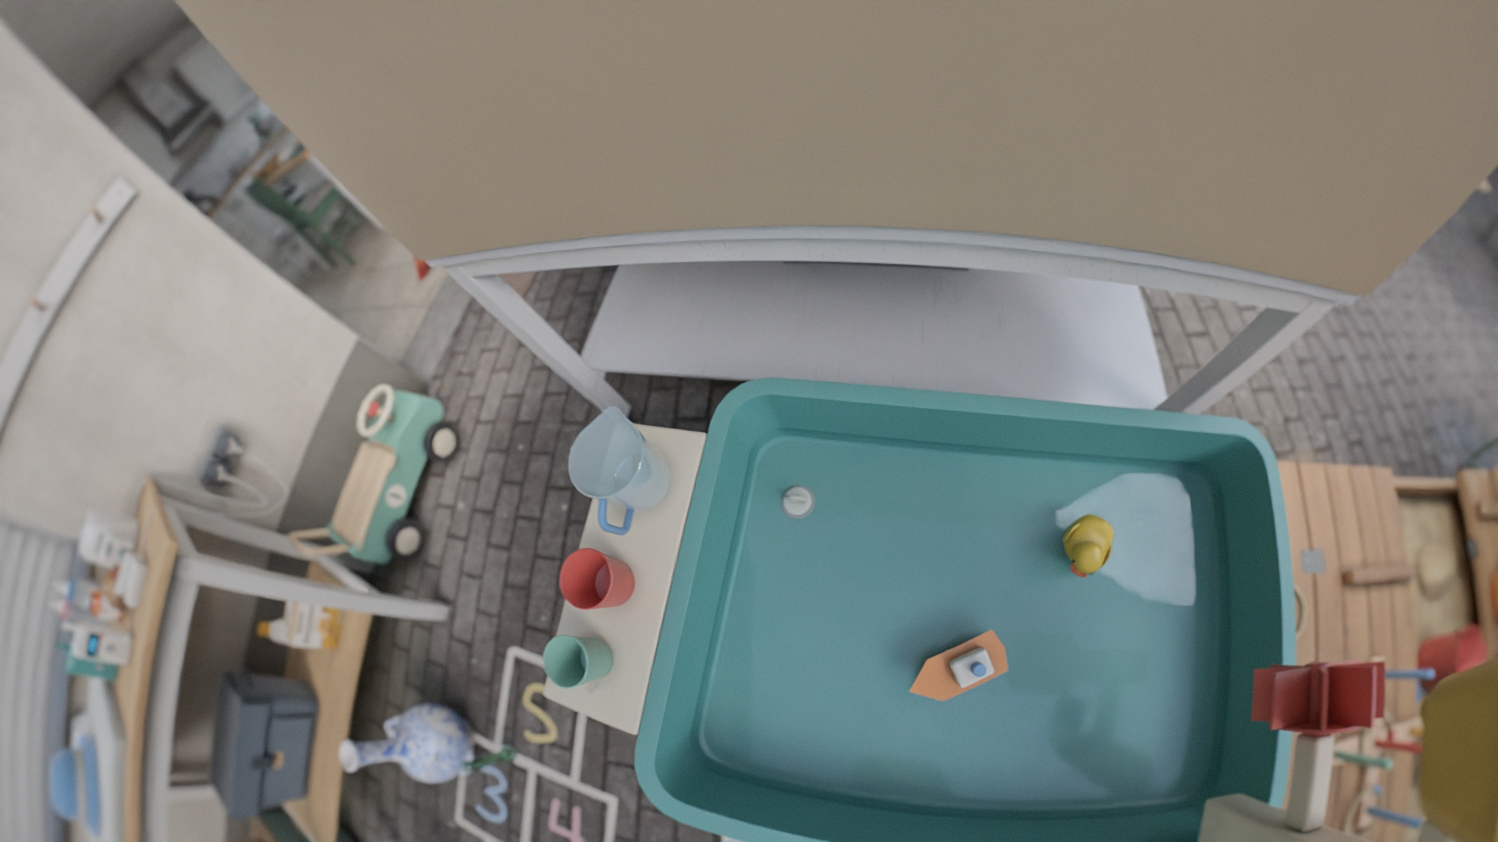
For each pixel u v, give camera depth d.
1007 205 0.354
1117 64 0.210
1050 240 0.381
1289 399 0.798
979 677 0.438
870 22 0.242
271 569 0.866
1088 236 0.354
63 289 0.298
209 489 0.702
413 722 0.757
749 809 0.395
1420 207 0.142
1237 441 0.429
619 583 0.474
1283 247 0.265
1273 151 0.201
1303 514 0.528
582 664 0.480
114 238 0.406
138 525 0.432
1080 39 0.206
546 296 1.544
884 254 0.473
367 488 1.061
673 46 0.281
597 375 1.055
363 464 1.109
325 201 1.934
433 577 1.122
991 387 0.808
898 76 0.275
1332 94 0.137
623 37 0.276
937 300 0.919
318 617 0.772
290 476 0.959
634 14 0.258
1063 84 0.240
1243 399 0.847
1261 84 0.167
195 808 0.401
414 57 0.284
